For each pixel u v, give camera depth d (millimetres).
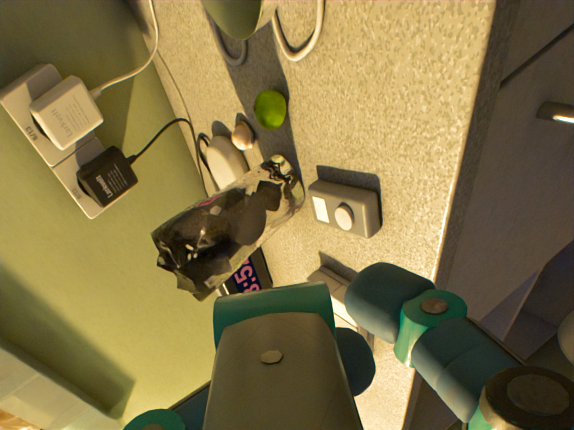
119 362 712
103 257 563
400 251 311
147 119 480
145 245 590
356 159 282
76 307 589
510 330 1127
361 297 87
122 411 805
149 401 835
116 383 743
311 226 400
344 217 309
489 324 797
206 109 415
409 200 267
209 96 392
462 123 201
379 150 259
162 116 488
